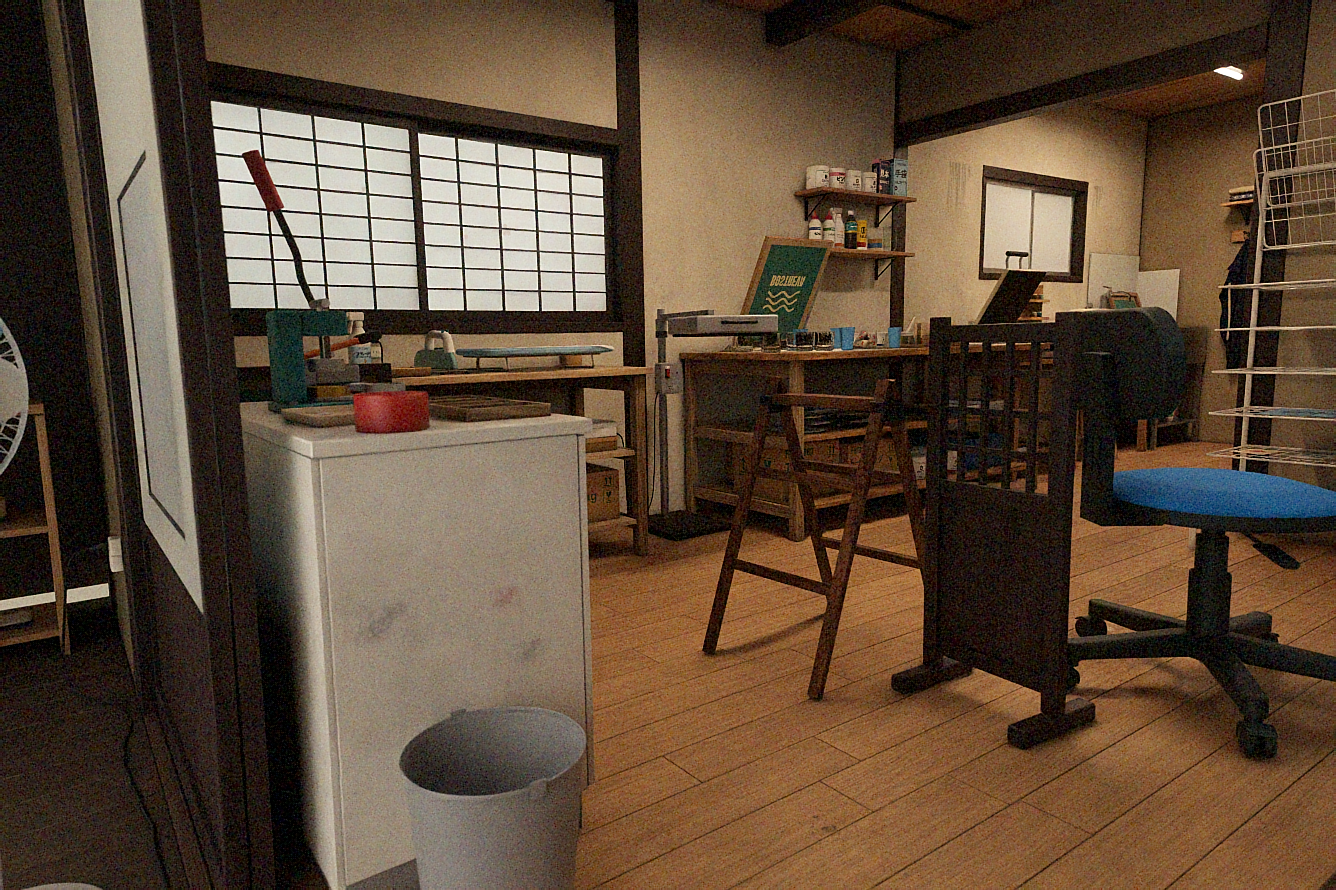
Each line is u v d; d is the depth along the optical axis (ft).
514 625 4.543
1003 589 6.280
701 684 6.934
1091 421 6.550
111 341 6.247
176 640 5.411
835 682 6.933
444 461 4.220
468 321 11.374
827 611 6.687
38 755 6.058
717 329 9.707
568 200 12.195
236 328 9.531
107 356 6.246
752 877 4.483
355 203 10.342
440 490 4.222
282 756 4.992
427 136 10.902
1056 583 5.871
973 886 4.400
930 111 15.267
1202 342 20.485
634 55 12.292
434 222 11.055
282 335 5.334
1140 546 11.107
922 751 5.784
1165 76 12.161
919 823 4.949
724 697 6.688
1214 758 5.681
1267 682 6.873
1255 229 11.388
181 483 4.348
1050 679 5.978
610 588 9.629
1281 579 9.612
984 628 6.454
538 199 11.910
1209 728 6.099
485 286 11.555
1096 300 20.665
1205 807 5.113
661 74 12.622
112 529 8.051
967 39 14.575
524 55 11.299
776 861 4.616
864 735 6.019
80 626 8.783
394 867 4.288
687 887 4.415
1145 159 21.484
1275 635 7.379
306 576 4.116
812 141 14.600
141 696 6.582
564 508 4.661
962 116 14.664
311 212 10.006
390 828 4.237
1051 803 5.152
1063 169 19.345
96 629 8.675
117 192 5.535
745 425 13.351
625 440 12.841
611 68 12.105
